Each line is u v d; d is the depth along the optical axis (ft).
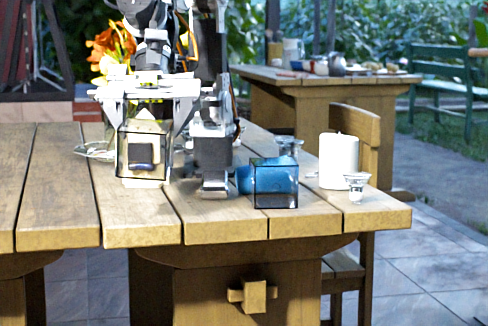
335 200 4.382
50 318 9.055
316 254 4.493
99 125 7.512
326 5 35.601
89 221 3.874
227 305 4.436
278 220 4.029
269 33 18.130
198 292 4.377
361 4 36.300
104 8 20.113
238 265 4.407
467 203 14.850
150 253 4.242
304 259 4.482
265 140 6.586
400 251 11.731
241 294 4.352
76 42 19.807
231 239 3.979
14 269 4.100
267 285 4.406
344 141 4.567
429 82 26.055
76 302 9.572
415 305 9.500
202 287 4.377
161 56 3.963
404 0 39.102
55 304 9.502
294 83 13.783
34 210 4.096
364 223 4.169
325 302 9.594
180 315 4.376
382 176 14.772
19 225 3.796
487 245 12.056
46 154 5.814
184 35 5.564
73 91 12.880
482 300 9.678
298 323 4.571
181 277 4.334
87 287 10.129
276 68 16.698
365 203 4.312
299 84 13.811
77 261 11.201
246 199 4.404
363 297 6.599
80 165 5.375
